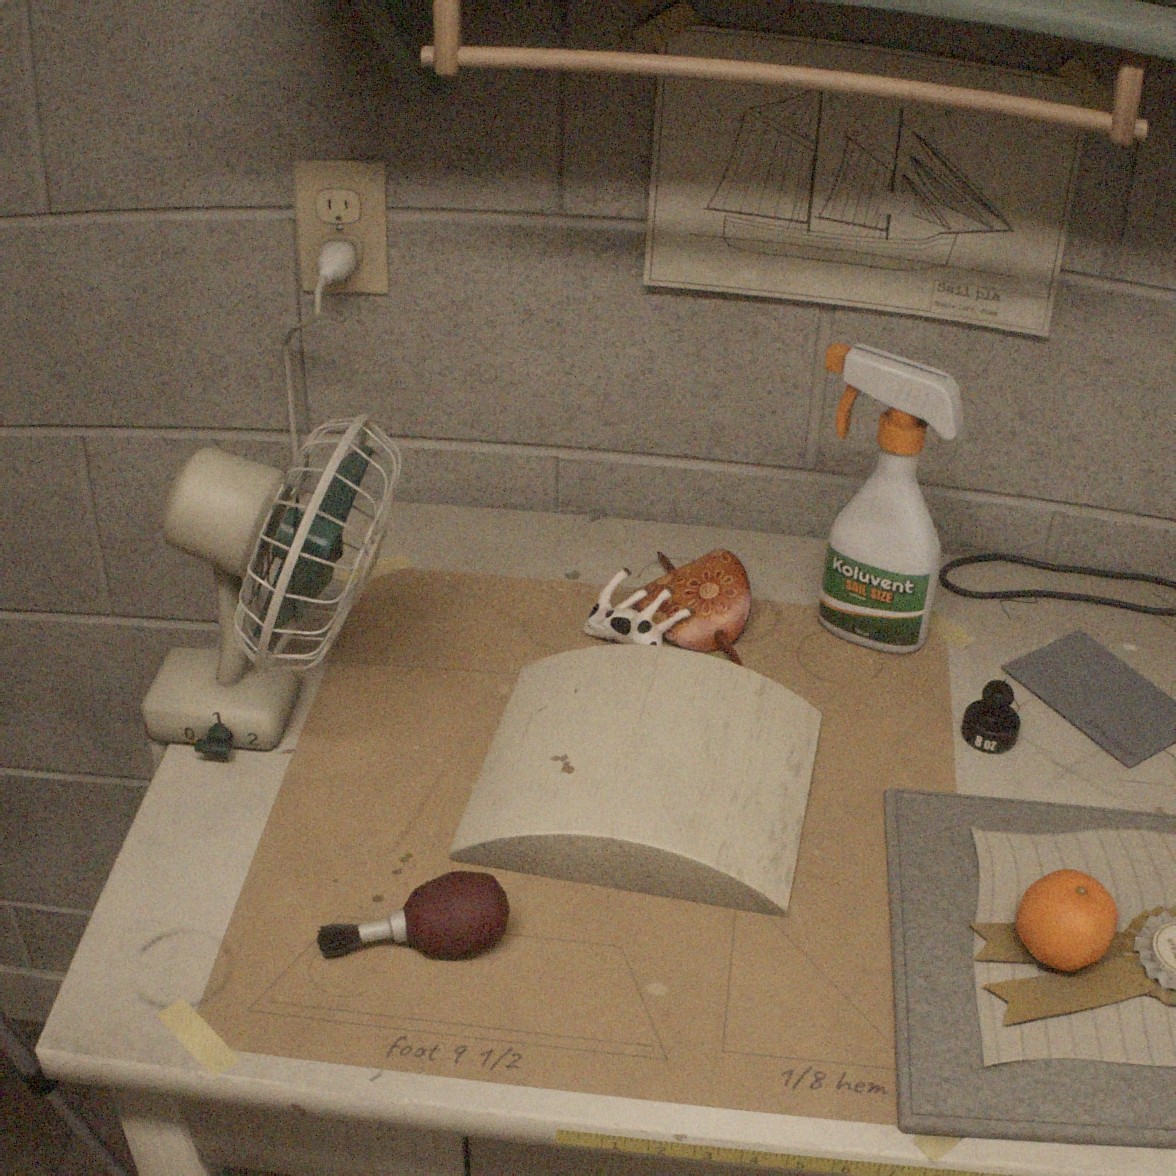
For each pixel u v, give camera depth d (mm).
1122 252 1066
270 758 1072
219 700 1057
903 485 1079
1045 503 1239
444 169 1088
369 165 1084
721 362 1184
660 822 979
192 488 941
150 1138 992
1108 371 1140
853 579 1134
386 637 1164
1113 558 1263
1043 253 1073
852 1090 898
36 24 1007
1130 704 1137
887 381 1029
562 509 1299
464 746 1084
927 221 1069
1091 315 1109
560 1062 906
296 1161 1000
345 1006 929
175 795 1046
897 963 949
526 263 1140
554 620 1183
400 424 1255
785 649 1168
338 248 1120
